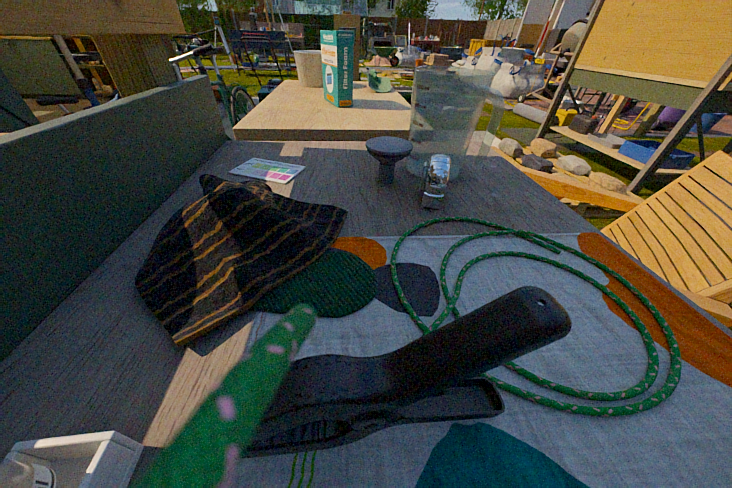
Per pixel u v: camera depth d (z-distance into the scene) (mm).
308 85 1101
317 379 110
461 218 333
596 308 232
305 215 330
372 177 432
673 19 1985
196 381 176
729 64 1676
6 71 4289
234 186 267
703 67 1827
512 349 97
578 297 241
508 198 387
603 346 203
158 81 382
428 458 147
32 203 203
